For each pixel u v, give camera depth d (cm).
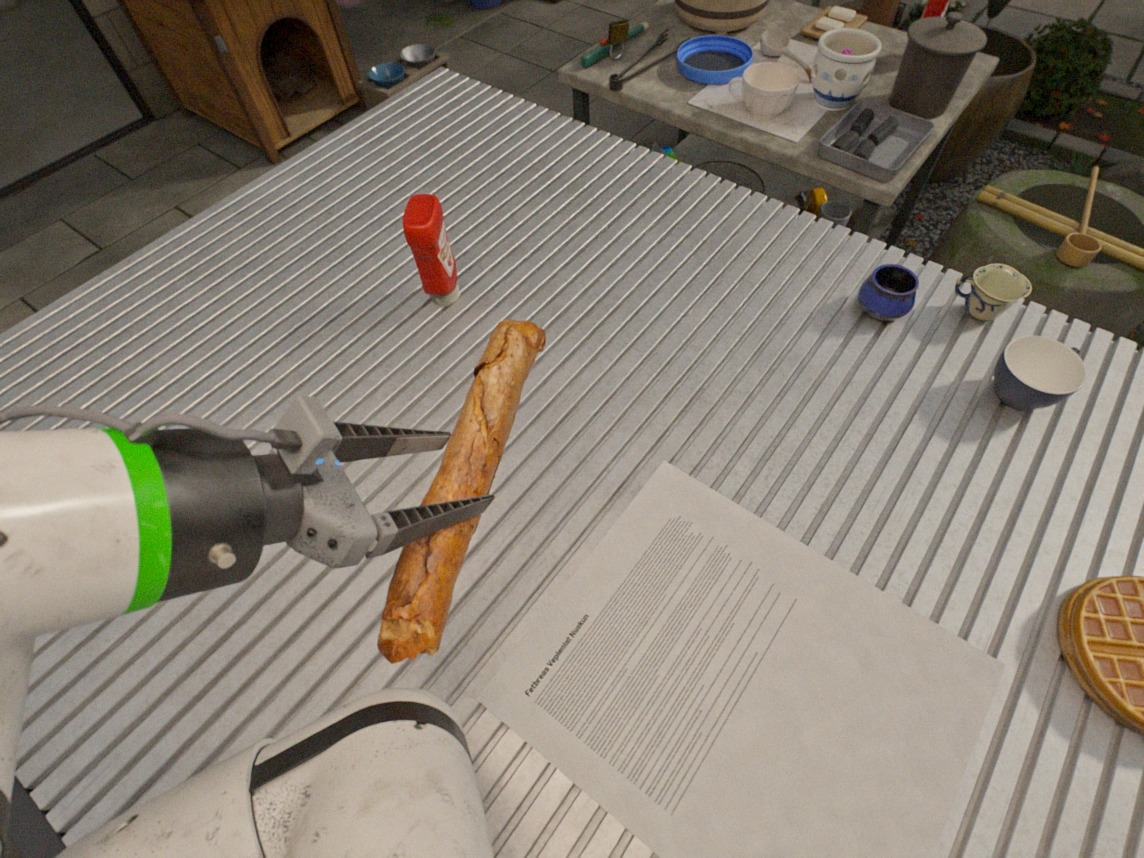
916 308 97.0
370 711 44.7
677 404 87.8
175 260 107.2
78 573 29.3
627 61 153.4
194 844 39.1
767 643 69.5
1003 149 243.7
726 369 91.1
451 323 98.2
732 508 78.7
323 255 107.2
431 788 38.3
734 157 205.6
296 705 67.6
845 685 66.9
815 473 82.6
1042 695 65.9
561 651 69.6
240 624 73.2
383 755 40.2
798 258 103.6
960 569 74.0
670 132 255.0
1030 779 61.8
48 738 66.9
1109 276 125.5
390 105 132.9
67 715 67.4
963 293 95.0
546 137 124.8
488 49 296.5
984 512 78.7
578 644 70.0
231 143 258.6
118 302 102.3
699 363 91.9
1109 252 127.5
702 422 87.5
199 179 245.6
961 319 95.4
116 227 230.6
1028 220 134.3
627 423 86.3
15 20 326.0
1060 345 83.2
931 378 90.7
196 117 270.3
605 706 66.4
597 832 60.2
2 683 31.0
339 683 68.4
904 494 79.2
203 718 66.8
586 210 111.8
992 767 62.5
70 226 232.4
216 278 104.5
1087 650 64.6
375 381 91.5
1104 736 63.6
